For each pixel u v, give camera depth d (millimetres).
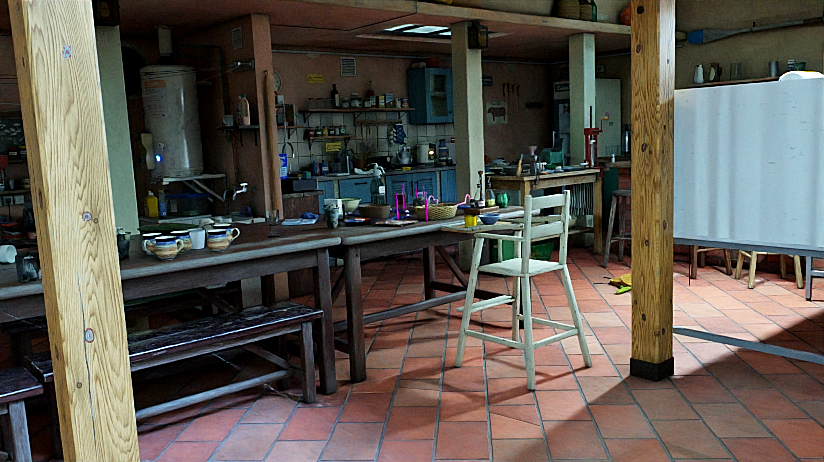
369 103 7563
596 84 8565
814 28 7136
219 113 5845
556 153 7188
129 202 4312
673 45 3309
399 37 7040
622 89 8906
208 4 4825
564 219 3592
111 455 1756
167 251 2918
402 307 4414
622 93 8913
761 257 5856
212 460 2820
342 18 5633
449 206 4024
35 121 1599
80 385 1694
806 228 3029
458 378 3628
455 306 5144
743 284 5429
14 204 5597
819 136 2928
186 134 5581
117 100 4219
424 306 4529
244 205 5705
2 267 2951
